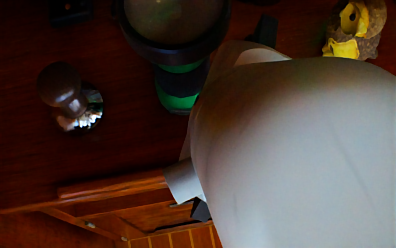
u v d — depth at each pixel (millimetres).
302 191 136
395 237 140
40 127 543
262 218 137
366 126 136
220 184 142
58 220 859
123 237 1191
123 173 512
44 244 748
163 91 509
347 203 137
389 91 139
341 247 139
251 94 146
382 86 139
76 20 565
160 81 480
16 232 637
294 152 135
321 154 136
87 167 530
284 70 146
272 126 136
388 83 140
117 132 541
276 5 580
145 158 533
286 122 136
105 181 506
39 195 522
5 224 603
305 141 135
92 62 563
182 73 440
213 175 146
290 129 135
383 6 480
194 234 1393
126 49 567
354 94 136
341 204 137
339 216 137
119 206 776
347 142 136
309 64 144
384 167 137
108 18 578
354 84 137
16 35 573
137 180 507
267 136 136
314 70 141
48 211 672
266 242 138
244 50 279
